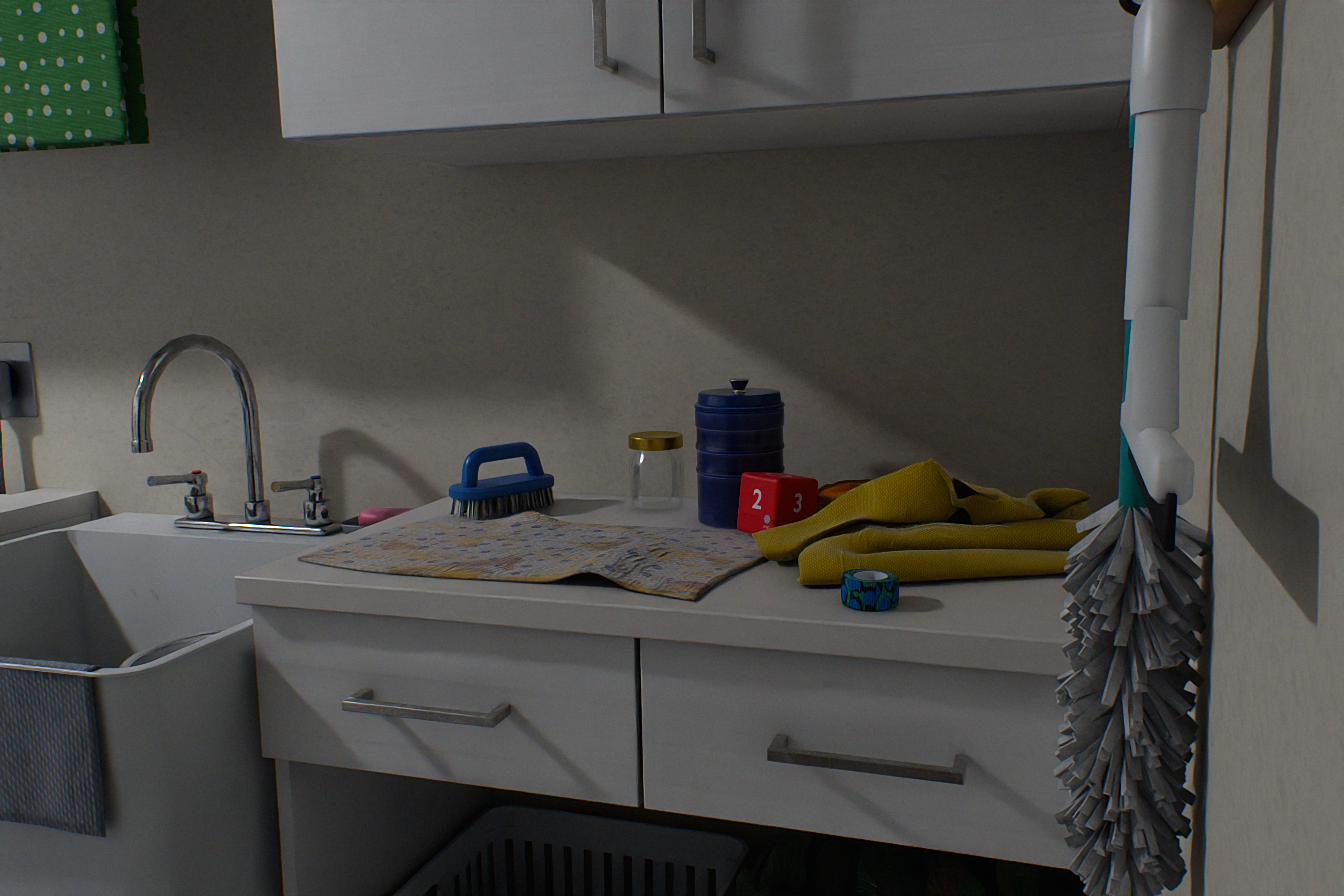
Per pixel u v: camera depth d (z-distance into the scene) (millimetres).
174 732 1110
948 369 1364
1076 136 1285
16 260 1795
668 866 1577
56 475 1830
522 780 1092
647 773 1048
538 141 1248
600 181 1471
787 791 1007
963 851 963
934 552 1075
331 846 1279
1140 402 440
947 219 1341
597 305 1496
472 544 1251
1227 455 548
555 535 1282
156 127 1678
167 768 1105
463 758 1110
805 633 966
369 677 1132
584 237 1489
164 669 1090
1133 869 628
